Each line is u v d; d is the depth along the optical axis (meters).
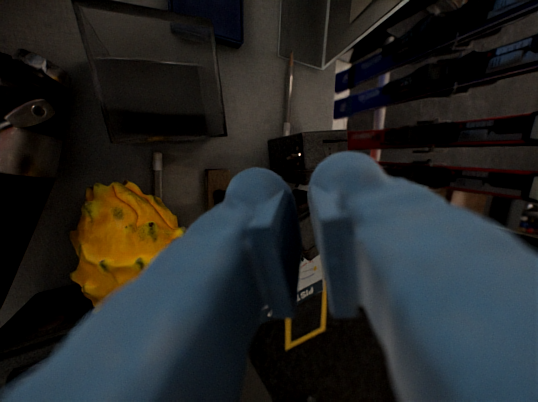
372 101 0.873
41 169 0.133
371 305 0.051
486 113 2.274
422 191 0.059
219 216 0.074
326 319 1.708
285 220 0.071
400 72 1.517
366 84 1.390
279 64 0.244
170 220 0.175
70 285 0.192
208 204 0.225
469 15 0.523
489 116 2.322
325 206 0.058
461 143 0.594
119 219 0.147
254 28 0.223
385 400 2.591
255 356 1.427
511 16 0.491
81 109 0.173
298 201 0.246
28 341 0.132
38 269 0.181
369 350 2.145
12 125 0.113
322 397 1.918
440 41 0.608
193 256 0.053
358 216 0.059
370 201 0.061
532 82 2.691
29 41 0.153
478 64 0.531
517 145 0.507
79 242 0.144
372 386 2.345
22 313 0.157
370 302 0.051
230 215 0.073
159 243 0.156
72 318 0.151
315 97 0.275
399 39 0.674
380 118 0.943
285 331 1.513
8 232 0.126
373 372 2.287
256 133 0.248
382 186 0.066
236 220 0.069
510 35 2.166
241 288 0.054
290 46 0.245
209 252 0.053
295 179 0.209
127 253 0.142
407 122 1.673
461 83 0.584
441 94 0.622
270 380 1.546
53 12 0.155
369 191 0.065
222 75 0.218
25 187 0.127
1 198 0.118
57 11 0.156
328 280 0.060
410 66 1.554
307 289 0.316
